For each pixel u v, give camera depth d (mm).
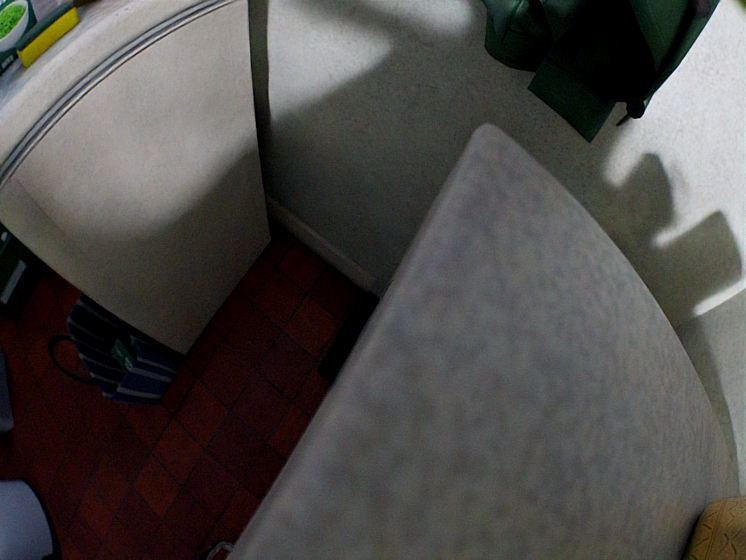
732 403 137
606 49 152
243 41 391
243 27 370
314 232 965
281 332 915
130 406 683
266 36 491
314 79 521
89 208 278
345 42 425
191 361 803
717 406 169
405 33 362
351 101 516
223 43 358
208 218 592
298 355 898
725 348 189
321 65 487
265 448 760
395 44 385
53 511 389
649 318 57
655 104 197
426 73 395
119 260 381
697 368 246
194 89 364
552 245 55
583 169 336
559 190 64
